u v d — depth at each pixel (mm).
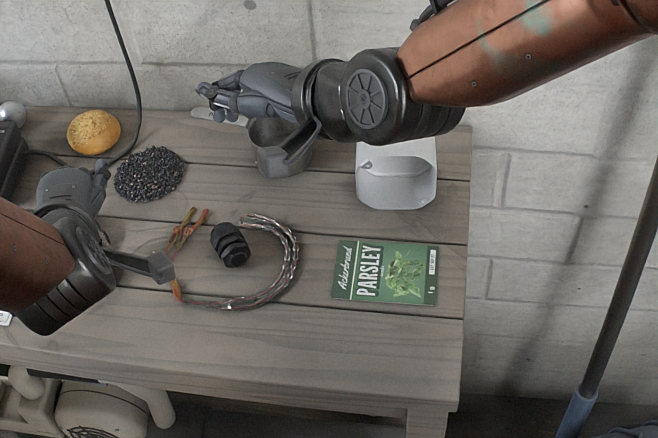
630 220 1068
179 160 959
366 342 775
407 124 494
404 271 826
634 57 843
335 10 866
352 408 818
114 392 1207
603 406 1525
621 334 1312
